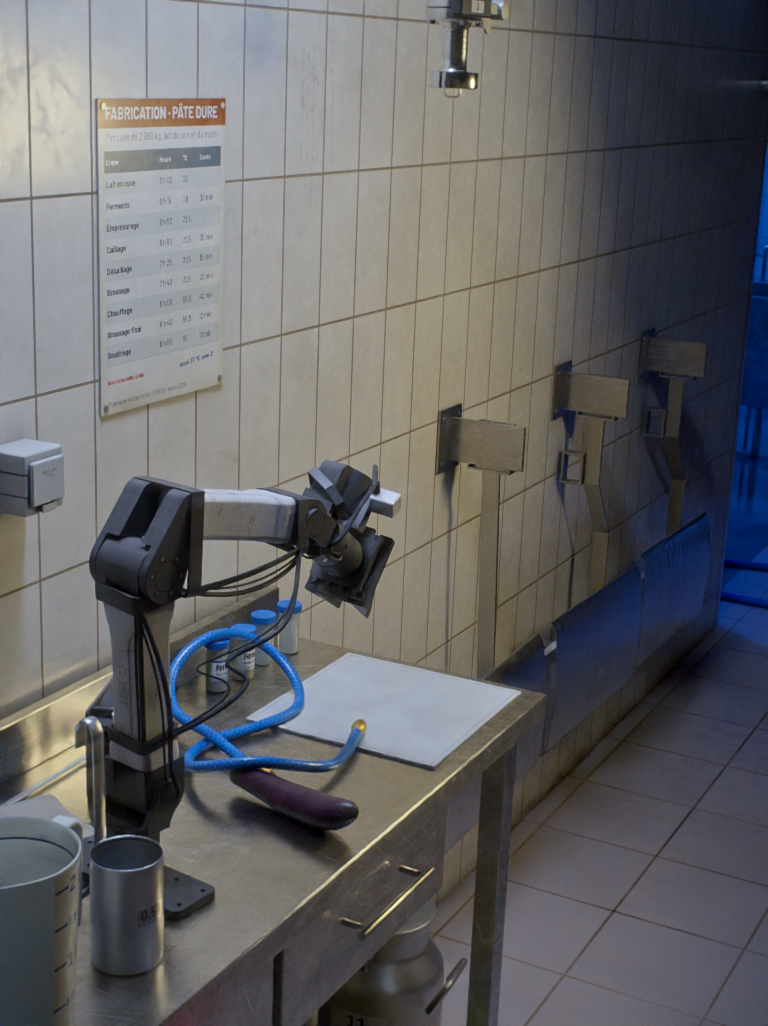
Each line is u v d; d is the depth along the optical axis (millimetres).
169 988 1602
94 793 1623
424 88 2817
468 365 3187
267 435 2532
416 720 2268
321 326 2629
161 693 1744
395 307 2858
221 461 2423
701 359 4125
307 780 2075
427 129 2854
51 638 2119
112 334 2123
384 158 2727
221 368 2374
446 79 2340
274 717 2223
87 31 1980
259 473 2530
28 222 1941
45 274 1985
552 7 3265
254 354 2457
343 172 2609
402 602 3094
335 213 2608
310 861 1866
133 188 2111
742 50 4530
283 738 2200
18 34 1871
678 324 4417
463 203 3040
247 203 2369
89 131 2015
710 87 4318
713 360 4798
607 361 3936
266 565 1805
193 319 2287
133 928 1605
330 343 2666
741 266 4905
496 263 3227
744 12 4485
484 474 3167
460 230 3048
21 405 1986
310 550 1931
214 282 2319
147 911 1608
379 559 2038
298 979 1908
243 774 2006
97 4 1988
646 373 4213
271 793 1969
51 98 1941
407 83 2757
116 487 2193
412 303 2916
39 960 1434
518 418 3473
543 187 3382
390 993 2759
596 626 3771
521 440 3079
